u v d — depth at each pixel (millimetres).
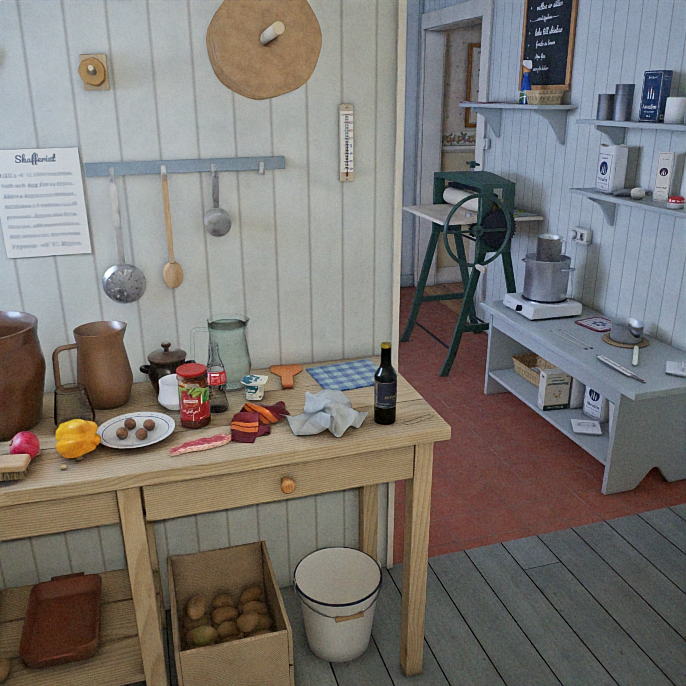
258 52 1448
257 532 2124
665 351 2869
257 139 1720
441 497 2720
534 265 3261
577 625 2048
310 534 2185
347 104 1745
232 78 1450
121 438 1511
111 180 1614
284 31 1451
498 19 4016
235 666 1706
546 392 3108
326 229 1853
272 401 1721
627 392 2502
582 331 3119
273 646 1719
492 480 2837
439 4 4750
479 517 2588
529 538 2461
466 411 3461
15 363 1481
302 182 1790
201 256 1780
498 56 4065
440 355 4210
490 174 3784
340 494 2165
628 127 3047
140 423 1590
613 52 3084
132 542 1478
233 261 1809
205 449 1486
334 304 1935
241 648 1692
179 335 1836
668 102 2581
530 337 3126
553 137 3615
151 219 1712
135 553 1490
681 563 2314
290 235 1830
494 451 3069
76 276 1706
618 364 2700
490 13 4059
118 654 1671
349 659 1926
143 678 1615
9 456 1384
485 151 4350
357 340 1995
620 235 3182
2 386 1468
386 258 1933
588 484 2800
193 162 1684
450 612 2109
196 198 1726
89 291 1728
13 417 1520
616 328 2941
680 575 2256
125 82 1588
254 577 2102
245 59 1446
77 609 1810
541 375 3125
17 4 1471
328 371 1899
